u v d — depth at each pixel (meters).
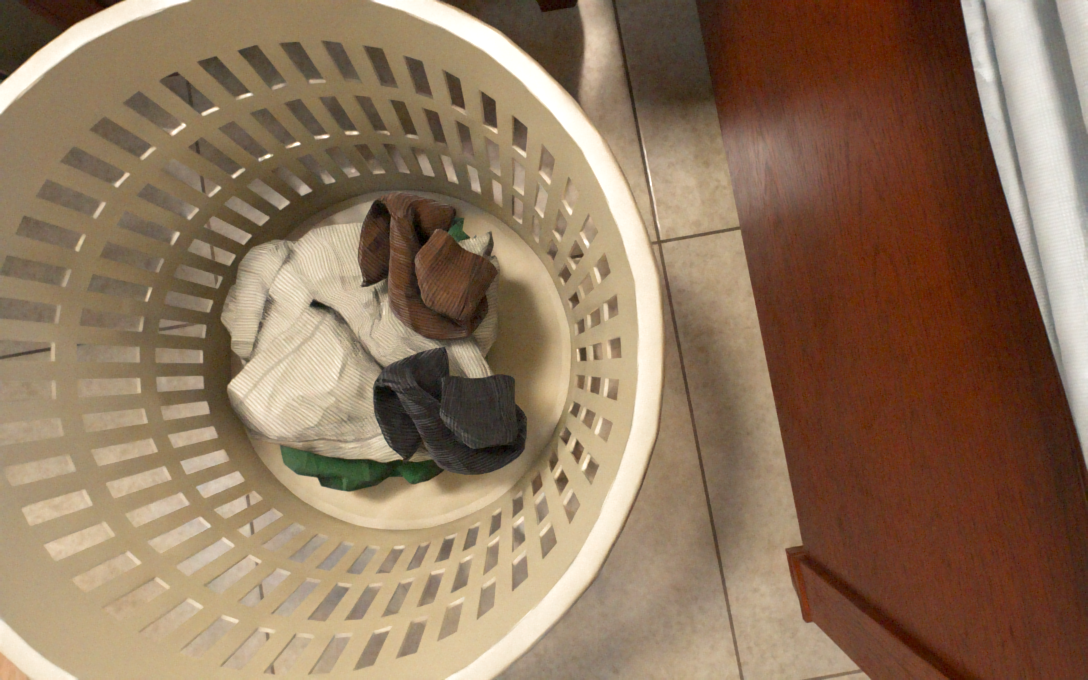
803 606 0.580
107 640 0.382
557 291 0.663
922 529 0.370
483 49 0.373
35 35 0.684
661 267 0.666
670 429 0.656
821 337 0.464
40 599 0.377
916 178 0.317
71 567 0.408
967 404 0.308
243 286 0.550
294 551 0.558
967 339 0.299
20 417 0.427
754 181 0.546
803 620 0.643
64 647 0.363
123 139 0.677
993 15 0.191
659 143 0.674
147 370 0.544
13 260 0.669
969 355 0.300
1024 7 0.187
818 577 0.536
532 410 0.653
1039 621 0.284
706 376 0.659
